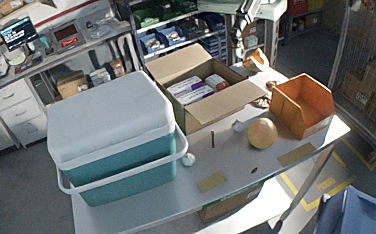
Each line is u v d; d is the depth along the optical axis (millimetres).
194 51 928
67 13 2284
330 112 521
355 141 962
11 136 2682
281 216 1014
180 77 936
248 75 906
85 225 778
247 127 734
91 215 797
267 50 1238
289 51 1926
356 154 912
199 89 820
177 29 2140
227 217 1084
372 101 766
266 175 581
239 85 697
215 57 2221
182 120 816
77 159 621
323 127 540
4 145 2669
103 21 2226
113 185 727
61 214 1896
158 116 546
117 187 737
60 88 2608
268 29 1131
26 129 2573
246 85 680
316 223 495
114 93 675
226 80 841
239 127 718
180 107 783
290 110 594
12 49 2338
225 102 677
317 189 998
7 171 2630
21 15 2284
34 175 2387
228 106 659
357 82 793
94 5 2194
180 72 919
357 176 836
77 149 604
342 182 898
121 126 566
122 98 640
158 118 549
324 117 559
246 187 601
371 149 836
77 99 738
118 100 641
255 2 886
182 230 1170
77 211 834
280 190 1000
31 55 2450
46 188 2184
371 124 797
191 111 723
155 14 1957
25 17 2139
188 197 678
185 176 735
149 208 717
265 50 1253
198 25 2151
